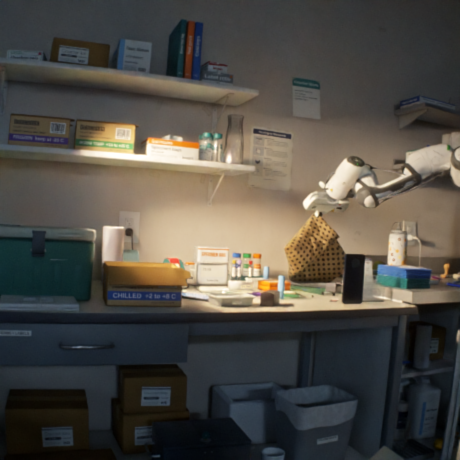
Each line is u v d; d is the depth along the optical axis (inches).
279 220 87.79
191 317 52.54
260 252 86.60
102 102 75.68
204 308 55.40
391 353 65.69
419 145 99.63
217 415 78.34
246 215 85.41
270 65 86.30
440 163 70.30
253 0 84.71
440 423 90.73
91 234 55.07
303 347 88.15
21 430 62.25
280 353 88.72
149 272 53.32
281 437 68.09
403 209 98.32
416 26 99.12
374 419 72.79
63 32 72.81
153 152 71.61
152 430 63.98
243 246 85.37
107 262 58.54
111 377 77.46
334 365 84.31
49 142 65.29
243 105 84.60
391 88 96.58
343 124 92.33
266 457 63.27
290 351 89.48
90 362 49.13
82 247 54.73
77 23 73.55
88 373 76.06
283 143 87.60
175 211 80.72
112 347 48.67
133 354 50.80
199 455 58.18
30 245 52.46
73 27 73.35
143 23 77.55
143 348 51.19
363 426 75.19
